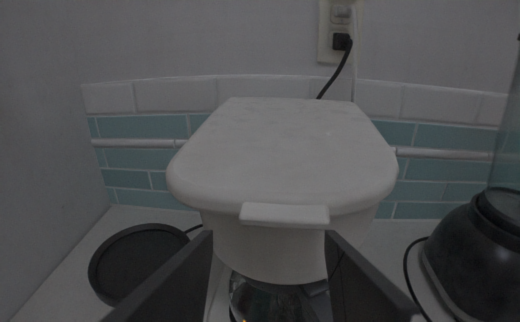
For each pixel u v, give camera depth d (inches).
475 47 13.65
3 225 11.74
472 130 15.78
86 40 15.96
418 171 17.72
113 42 15.94
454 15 13.02
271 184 5.56
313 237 5.80
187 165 6.40
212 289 14.61
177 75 16.74
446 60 14.31
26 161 13.26
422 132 16.35
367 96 15.72
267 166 6.31
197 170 6.16
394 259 16.19
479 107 15.03
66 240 16.60
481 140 16.01
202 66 16.33
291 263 6.30
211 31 15.23
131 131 18.58
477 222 11.23
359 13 13.67
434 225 19.03
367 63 15.15
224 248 7.01
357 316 2.56
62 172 16.29
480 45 13.54
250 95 16.53
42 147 14.43
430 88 14.96
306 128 8.83
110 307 12.99
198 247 3.62
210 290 14.54
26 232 13.24
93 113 18.13
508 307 9.63
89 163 19.22
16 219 12.58
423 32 13.78
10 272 12.00
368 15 13.81
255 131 8.56
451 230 12.68
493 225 10.36
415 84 15.26
